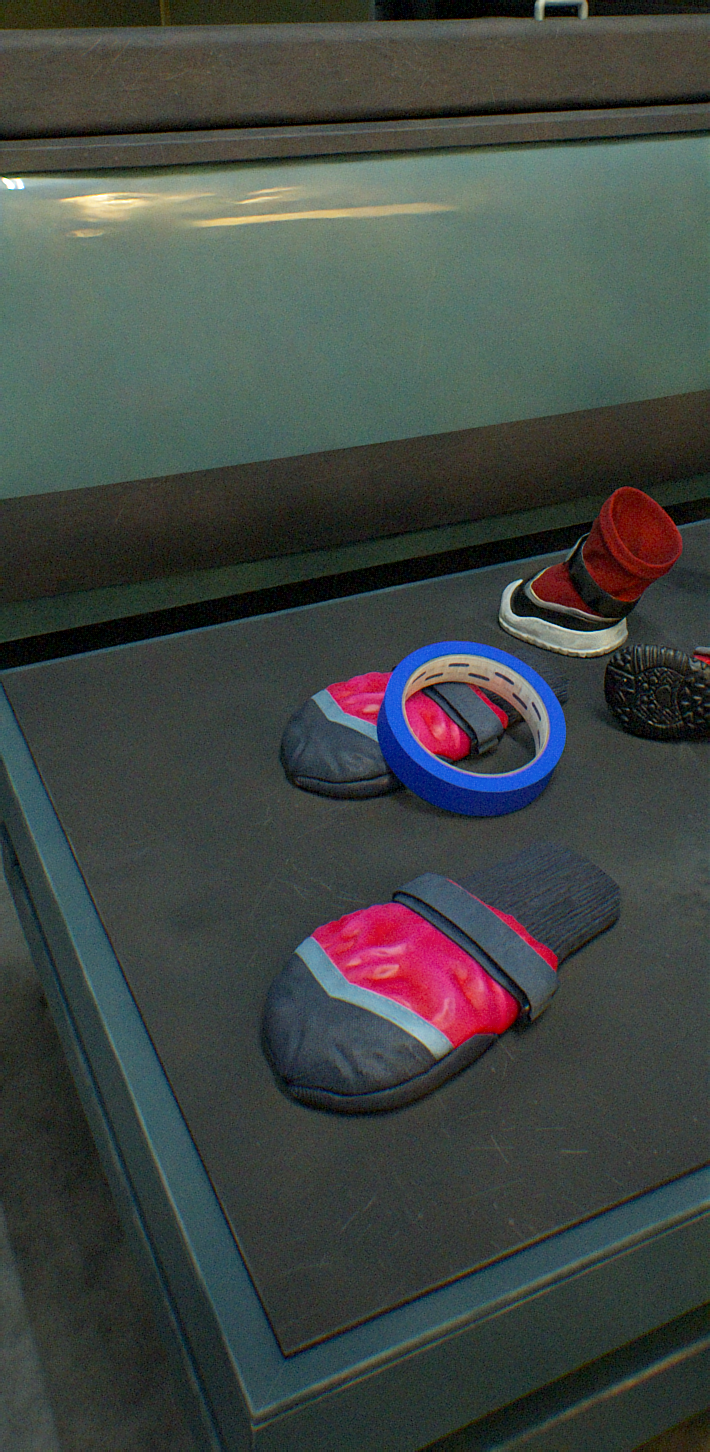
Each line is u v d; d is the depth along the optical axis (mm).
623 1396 523
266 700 808
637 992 582
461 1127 515
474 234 1018
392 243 992
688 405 1159
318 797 715
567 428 1109
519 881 624
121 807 707
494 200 1019
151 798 714
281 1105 524
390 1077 516
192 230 927
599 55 1093
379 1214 479
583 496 1164
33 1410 716
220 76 962
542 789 713
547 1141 509
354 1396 433
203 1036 558
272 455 1003
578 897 617
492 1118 519
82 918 630
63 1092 916
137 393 941
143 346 934
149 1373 735
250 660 854
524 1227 474
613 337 1099
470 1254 464
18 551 951
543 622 863
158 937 614
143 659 855
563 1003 575
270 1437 422
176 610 1586
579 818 698
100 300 913
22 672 839
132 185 909
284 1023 538
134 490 964
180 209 922
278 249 956
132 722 785
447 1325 444
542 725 733
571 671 841
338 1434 435
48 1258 800
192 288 937
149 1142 512
